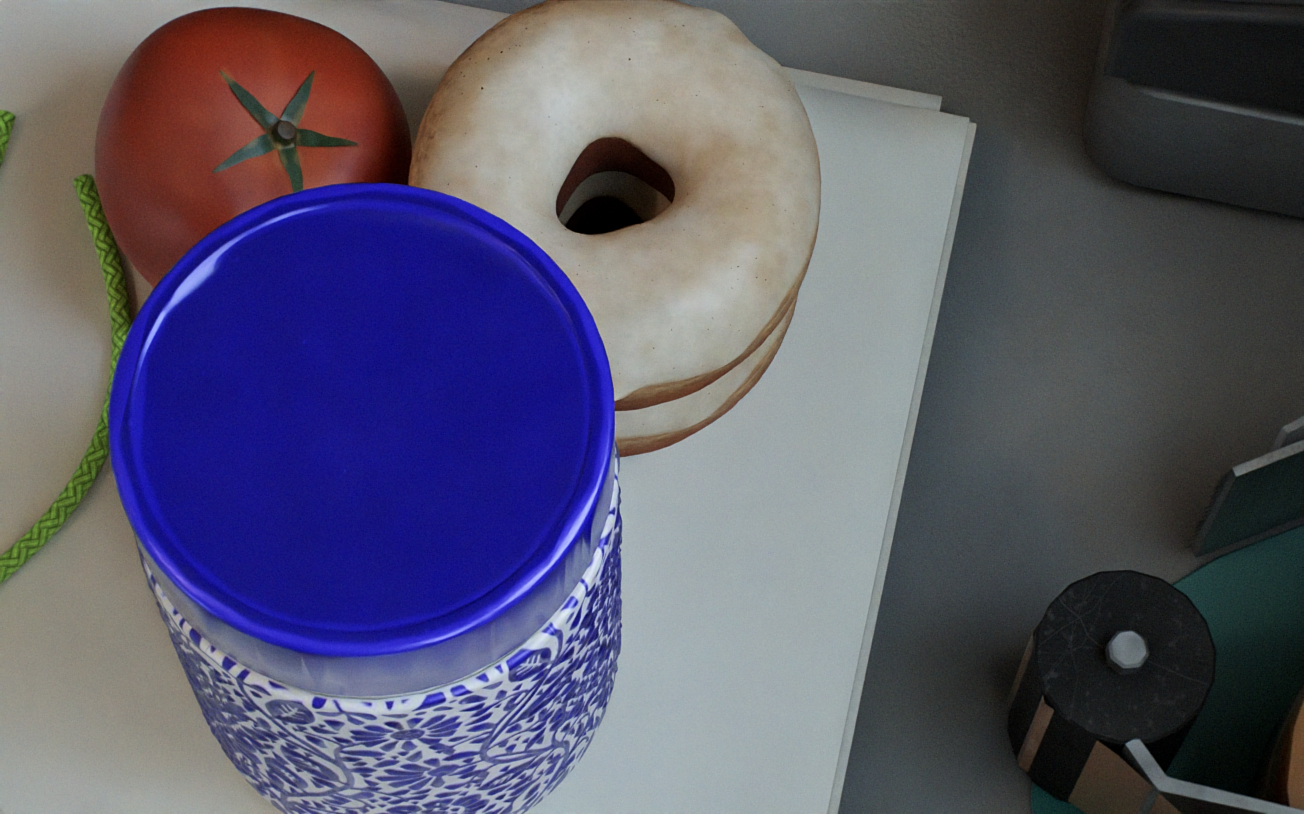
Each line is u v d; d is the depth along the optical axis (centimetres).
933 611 73.5
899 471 73.0
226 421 58.5
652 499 72.7
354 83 70.8
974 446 74.8
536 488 58.2
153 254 70.2
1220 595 73.5
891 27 78.2
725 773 70.7
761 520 72.6
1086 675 67.3
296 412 58.6
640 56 69.0
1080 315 75.9
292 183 69.6
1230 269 76.2
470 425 58.5
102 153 70.4
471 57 69.4
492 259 59.6
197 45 70.0
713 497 72.7
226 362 58.9
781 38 78.1
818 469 73.0
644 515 72.6
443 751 63.2
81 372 73.6
